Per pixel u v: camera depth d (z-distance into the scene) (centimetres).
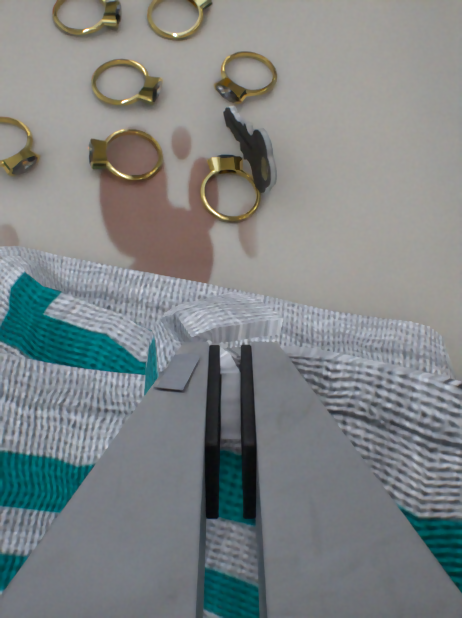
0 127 26.7
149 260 24.9
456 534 14.3
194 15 29.5
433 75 29.2
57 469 19.1
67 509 10.7
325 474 11.4
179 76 28.3
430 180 27.2
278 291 25.0
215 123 27.5
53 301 21.2
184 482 11.2
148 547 10.1
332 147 27.5
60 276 24.0
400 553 10.0
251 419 12.9
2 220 25.2
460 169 27.5
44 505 18.6
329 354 15.6
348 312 24.9
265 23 29.6
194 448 12.0
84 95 27.6
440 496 14.3
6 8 28.8
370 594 9.3
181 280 24.3
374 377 15.0
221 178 26.6
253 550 15.6
